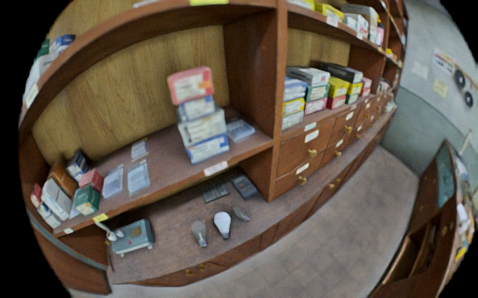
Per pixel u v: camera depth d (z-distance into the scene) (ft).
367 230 3.535
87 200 0.510
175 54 1.054
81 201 0.477
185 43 1.040
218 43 1.207
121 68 0.807
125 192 0.767
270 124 1.126
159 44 0.907
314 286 2.539
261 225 1.647
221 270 2.591
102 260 0.780
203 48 1.164
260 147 1.141
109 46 0.423
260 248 2.941
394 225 3.313
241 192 1.930
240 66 1.155
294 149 1.439
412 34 2.300
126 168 0.946
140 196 0.760
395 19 1.789
